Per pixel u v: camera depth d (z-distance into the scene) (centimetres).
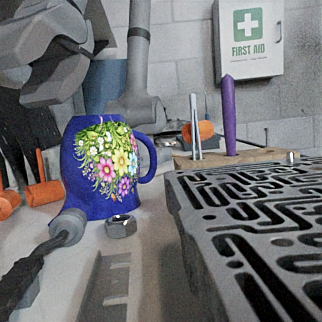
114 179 36.3
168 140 126.7
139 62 63.6
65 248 29.9
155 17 181.1
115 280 23.2
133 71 63.2
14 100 56.9
